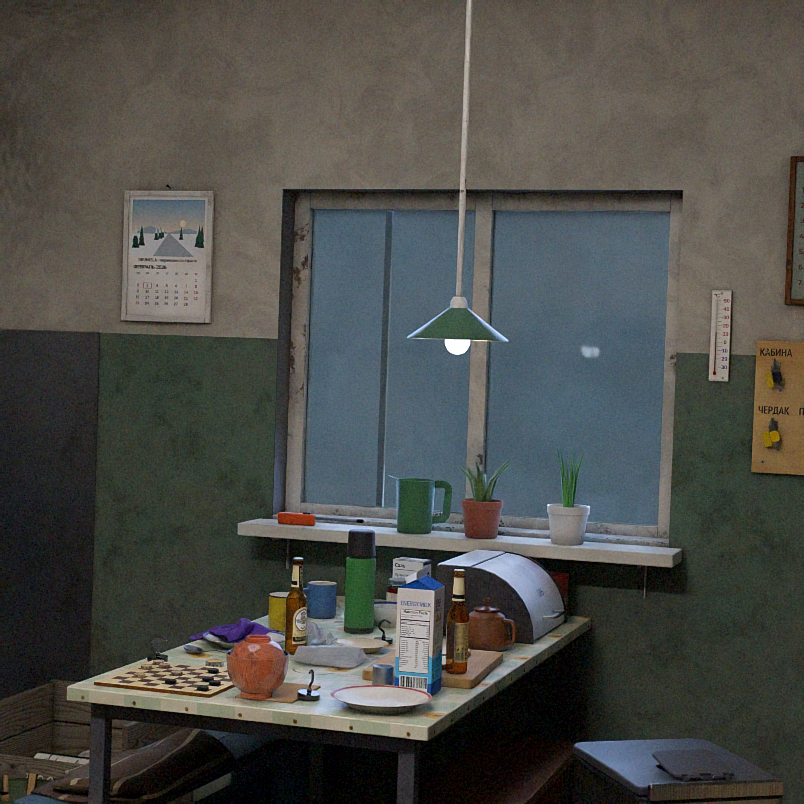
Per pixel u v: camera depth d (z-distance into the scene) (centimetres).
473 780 408.5
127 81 516.7
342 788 498.4
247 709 338.2
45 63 525.8
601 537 472.3
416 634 353.8
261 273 503.6
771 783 317.4
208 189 508.6
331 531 480.4
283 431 509.7
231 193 506.2
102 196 520.2
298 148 499.0
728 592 460.8
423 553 488.8
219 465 509.2
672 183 463.5
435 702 348.1
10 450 531.8
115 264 519.2
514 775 414.7
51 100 525.3
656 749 341.9
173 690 347.4
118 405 519.8
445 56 483.8
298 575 395.3
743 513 459.0
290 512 511.7
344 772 498.1
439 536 473.0
